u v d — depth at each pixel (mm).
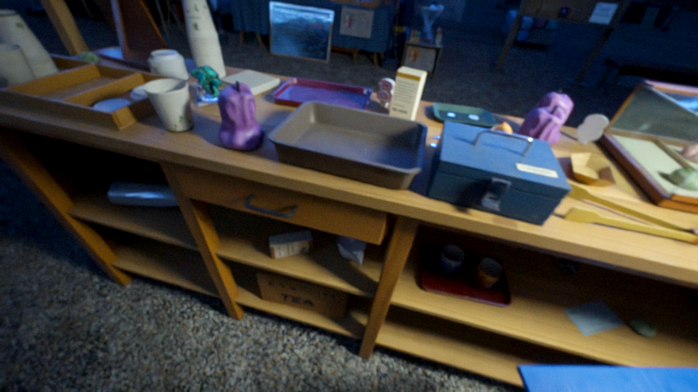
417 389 1020
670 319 809
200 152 551
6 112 600
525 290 840
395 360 1098
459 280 840
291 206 585
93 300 1155
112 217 914
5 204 1500
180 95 554
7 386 932
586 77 4591
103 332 1065
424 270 856
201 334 1094
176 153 547
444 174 463
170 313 1144
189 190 635
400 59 4305
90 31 4113
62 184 925
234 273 1130
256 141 567
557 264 928
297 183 519
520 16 3768
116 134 573
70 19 945
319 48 3866
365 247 842
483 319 759
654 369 490
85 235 994
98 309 1136
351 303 1076
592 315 795
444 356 959
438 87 3550
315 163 519
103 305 1148
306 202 566
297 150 508
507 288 816
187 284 1076
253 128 564
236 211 983
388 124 633
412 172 466
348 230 590
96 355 1011
